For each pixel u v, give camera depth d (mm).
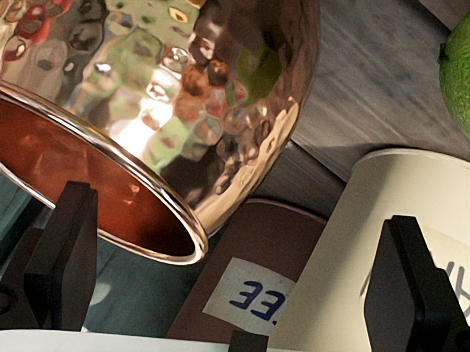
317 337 250
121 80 164
